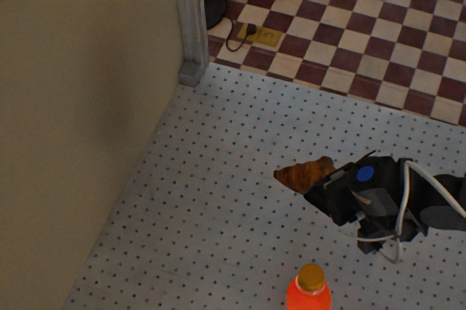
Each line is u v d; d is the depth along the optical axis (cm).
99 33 126.1
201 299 140.7
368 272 142.3
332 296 139.9
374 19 298.5
